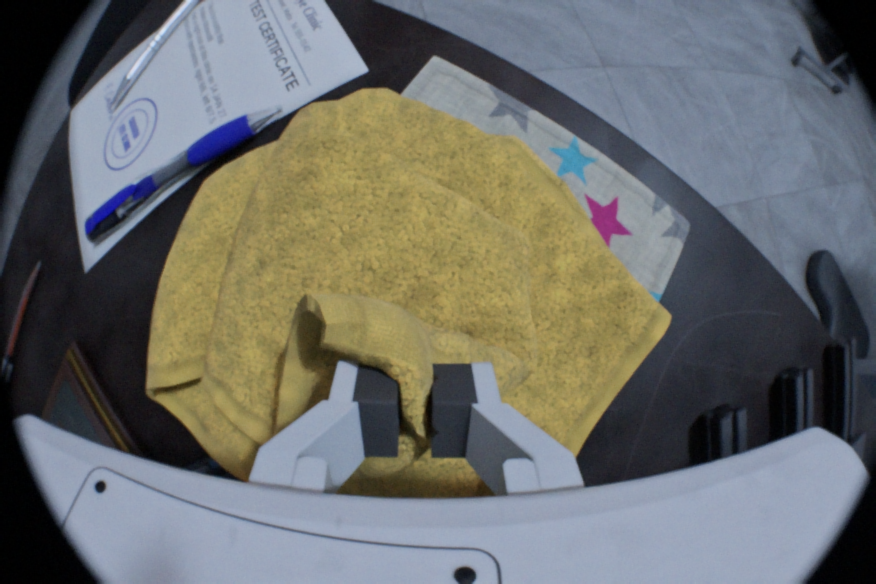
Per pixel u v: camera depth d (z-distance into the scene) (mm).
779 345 194
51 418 153
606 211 195
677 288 194
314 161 143
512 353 145
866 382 668
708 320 193
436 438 92
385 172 146
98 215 167
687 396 189
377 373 95
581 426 174
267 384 145
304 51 197
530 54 1011
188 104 193
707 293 195
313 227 146
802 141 1049
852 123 1098
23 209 181
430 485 157
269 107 194
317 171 143
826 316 945
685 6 1075
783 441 61
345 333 87
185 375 157
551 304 176
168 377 150
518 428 80
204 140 175
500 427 80
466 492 155
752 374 192
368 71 198
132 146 188
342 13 202
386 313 92
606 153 199
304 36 198
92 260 181
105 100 190
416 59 200
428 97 197
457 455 95
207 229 163
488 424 83
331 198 145
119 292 181
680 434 187
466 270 147
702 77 1040
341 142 141
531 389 172
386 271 144
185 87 194
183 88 194
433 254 146
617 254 193
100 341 178
